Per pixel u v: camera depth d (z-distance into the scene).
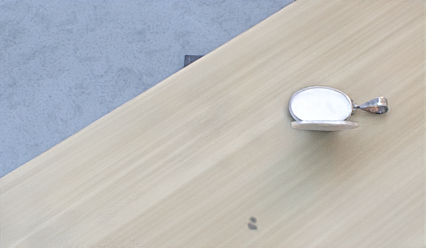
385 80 0.431
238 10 1.655
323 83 0.430
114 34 1.621
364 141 0.408
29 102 1.523
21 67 1.574
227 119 0.417
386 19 0.456
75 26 1.636
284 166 0.400
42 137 1.475
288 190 0.391
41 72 1.566
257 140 0.409
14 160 1.447
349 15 0.459
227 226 0.380
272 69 0.436
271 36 0.450
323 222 0.381
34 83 1.550
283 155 0.403
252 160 0.402
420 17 0.457
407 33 0.450
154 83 1.546
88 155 0.405
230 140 0.409
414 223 0.380
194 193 0.391
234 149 0.406
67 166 0.402
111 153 0.406
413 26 0.453
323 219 0.382
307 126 0.387
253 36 0.450
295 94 0.419
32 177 0.398
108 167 0.401
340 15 0.459
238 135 0.411
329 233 0.377
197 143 0.408
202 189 0.392
